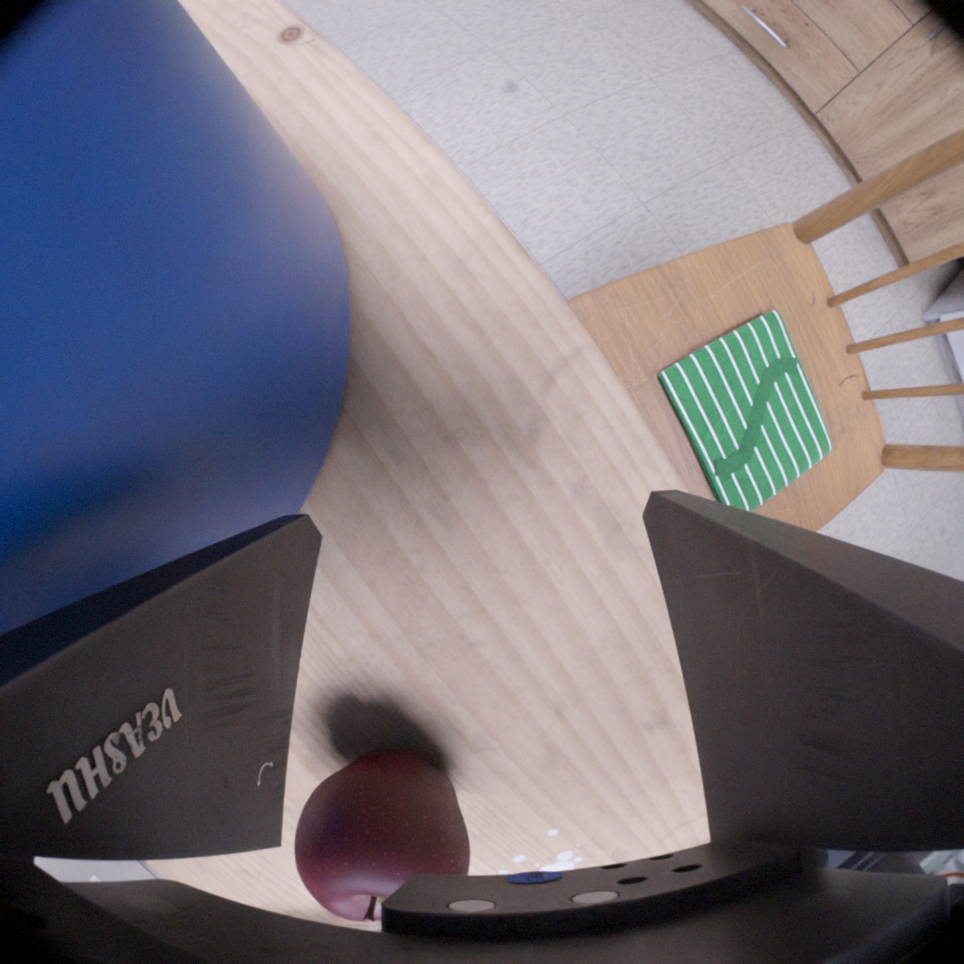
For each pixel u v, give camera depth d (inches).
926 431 33.71
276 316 3.86
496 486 6.94
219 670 2.15
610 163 32.14
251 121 3.06
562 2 29.05
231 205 2.75
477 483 6.94
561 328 6.57
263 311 3.58
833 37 17.72
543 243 33.53
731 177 31.60
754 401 17.15
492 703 7.48
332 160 6.28
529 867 8.20
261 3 5.59
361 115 6.13
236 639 2.40
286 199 3.86
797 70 24.36
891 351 32.87
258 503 4.73
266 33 5.77
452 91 31.53
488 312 6.58
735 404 17.23
